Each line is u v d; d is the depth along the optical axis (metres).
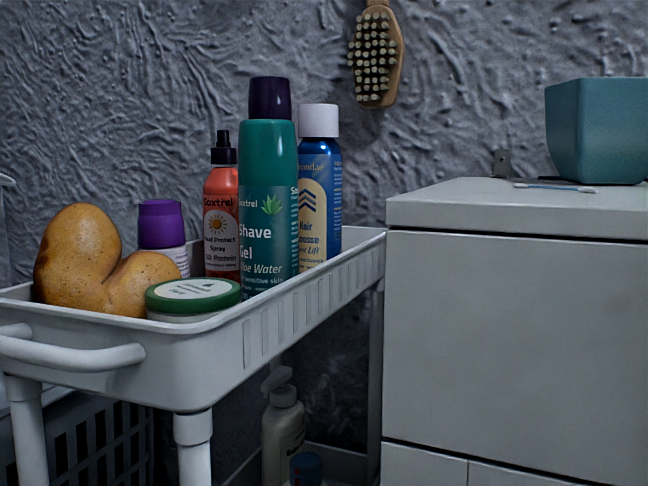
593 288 0.304
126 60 0.800
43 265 0.365
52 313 0.326
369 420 0.684
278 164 0.418
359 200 0.695
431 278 0.339
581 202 0.320
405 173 0.666
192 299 0.349
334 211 0.532
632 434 0.309
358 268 0.539
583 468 0.323
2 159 0.937
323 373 0.759
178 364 0.298
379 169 0.678
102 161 0.851
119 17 0.792
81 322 0.321
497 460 0.343
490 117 0.617
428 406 0.355
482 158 0.627
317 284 0.445
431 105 0.640
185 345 0.297
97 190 0.865
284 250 0.432
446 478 0.358
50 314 0.326
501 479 0.344
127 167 0.833
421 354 0.350
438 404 0.352
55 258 0.365
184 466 0.315
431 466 0.361
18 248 0.959
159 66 0.780
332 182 0.525
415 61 0.639
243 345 0.340
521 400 0.330
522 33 0.590
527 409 0.330
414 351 0.352
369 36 0.600
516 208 0.314
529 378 0.326
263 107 0.583
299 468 0.556
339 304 0.497
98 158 0.853
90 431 0.712
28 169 0.917
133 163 0.827
